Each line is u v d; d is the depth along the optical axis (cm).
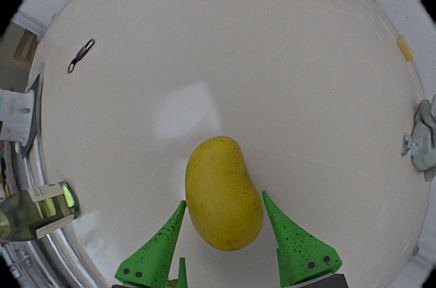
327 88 18.0
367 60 17.6
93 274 19.0
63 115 19.2
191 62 18.5
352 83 17.9
